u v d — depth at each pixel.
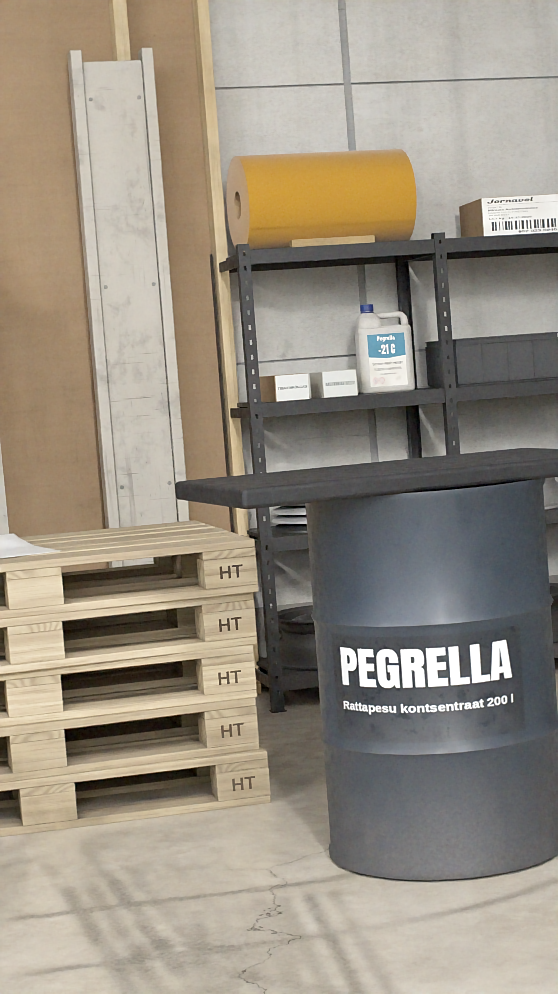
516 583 4.028
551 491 6.437
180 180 6.440
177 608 5.152
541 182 6.816
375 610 4.007
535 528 4.088
